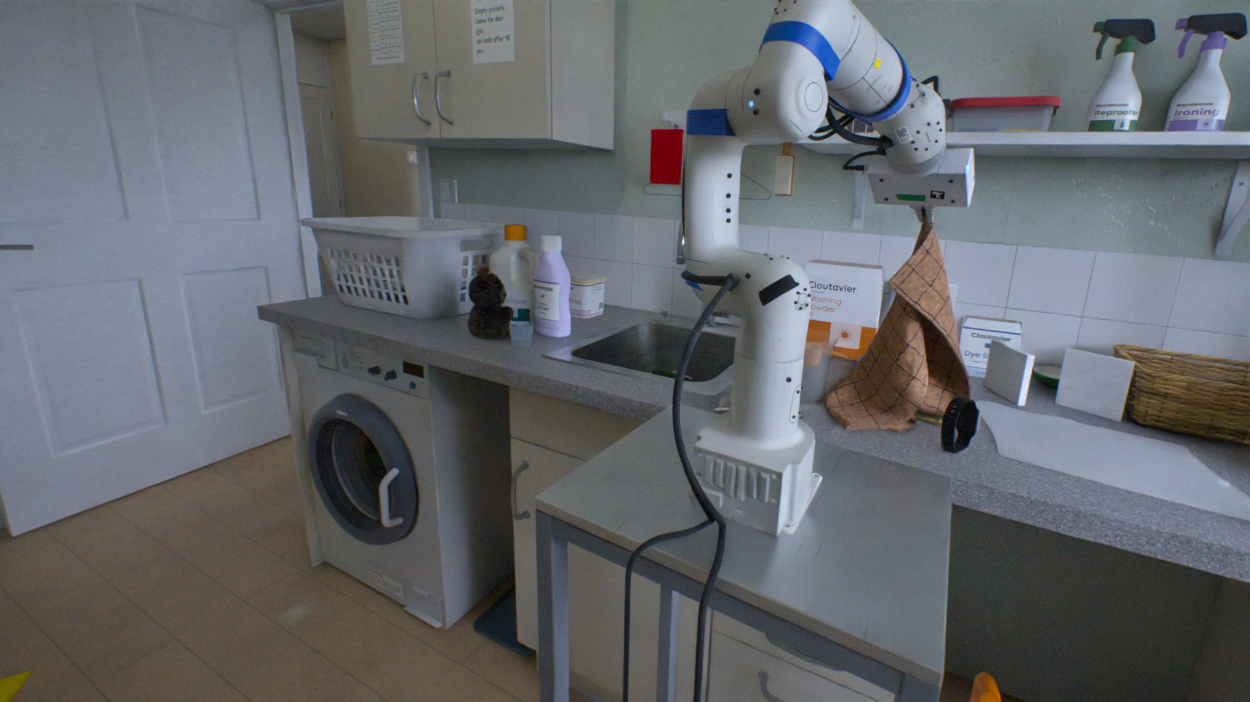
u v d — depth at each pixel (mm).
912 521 556
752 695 974
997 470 736
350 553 1583
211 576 1595
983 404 974
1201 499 680
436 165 1902
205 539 1754
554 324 1259
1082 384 967
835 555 497
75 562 1624
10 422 1672
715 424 601
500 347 1176
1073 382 978
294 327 1367
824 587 455
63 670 1277
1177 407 883
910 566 487
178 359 2047
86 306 1798
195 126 2008
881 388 879
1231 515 651
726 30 1353
